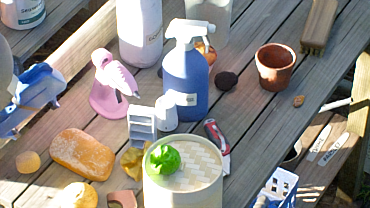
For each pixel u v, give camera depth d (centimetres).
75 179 208.2
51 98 188.6
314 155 281.0
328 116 292.0
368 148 306.9
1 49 167.4
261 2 248.4
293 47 236.5
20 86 183.7
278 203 268.6
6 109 184.1
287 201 257.0
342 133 287.1
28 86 183.1
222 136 213.6
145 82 228.5
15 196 205.1
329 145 283.9
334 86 227.9
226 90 224.6
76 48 226.1
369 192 309.3
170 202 190.7
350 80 341.0
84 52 229.9
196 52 209.1
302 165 278.7
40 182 207.7
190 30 203.8
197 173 192.6
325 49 236.0
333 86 227.4
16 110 186.5
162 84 228.0
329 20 236.3
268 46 225.3
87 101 224.3
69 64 226.0
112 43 359.3
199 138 198.4
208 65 211.9
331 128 288.6
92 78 229.6
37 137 216.7
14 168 210.4
